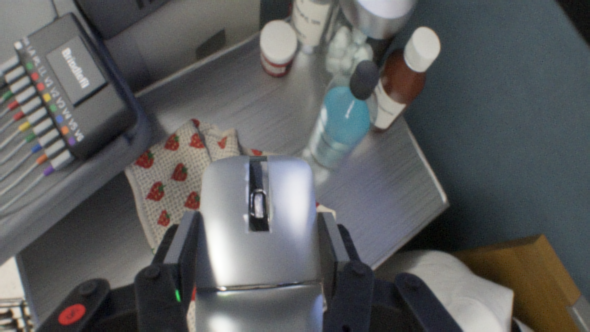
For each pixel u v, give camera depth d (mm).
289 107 534
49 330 83
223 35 611
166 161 466
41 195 314
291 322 129
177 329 80
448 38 510
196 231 138
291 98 539
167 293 97
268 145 510
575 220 433
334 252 122
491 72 465
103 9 374
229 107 517
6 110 321
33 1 374
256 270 131
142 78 529
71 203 340
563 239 458
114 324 96
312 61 565
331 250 123
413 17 559
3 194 309
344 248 125
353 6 395
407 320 105
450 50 514
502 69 448
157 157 466
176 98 507
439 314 97
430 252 544
